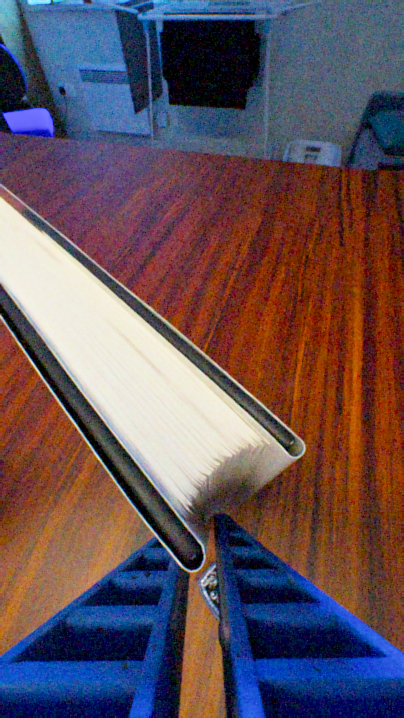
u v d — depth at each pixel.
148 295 0.371
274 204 0.488
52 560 0.213
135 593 0.057
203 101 1.632
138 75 1.718
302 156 2.087
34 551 0.216
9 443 0.265
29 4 1.968
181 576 0.060
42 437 0.267
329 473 0.241
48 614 0.196
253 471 0.068
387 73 1.713
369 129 1.666
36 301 0.068
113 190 0.536
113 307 0.066
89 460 0.254
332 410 0.272
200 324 0.340
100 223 0.473
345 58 1.717
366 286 0.367
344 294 0.360
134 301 0.063
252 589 0.057
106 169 0.589
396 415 0.267
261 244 0.425
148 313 0.061
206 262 0.406
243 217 0.468
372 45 1.643
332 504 0.227
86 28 1.991
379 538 0.213
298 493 0.233
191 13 1.377
